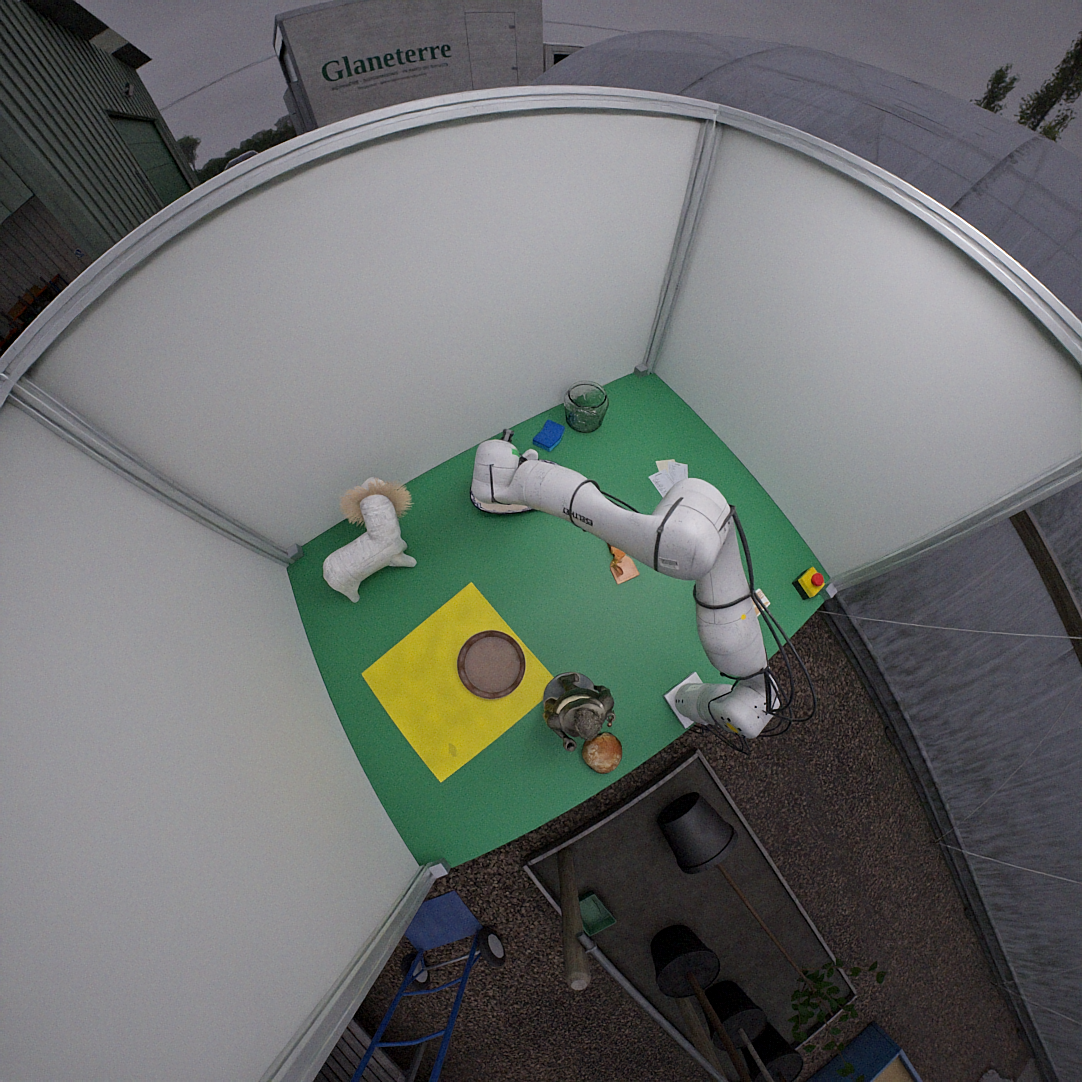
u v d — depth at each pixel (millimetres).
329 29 1490
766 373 808
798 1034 463
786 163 392
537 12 2096
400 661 885
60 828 112
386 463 959
